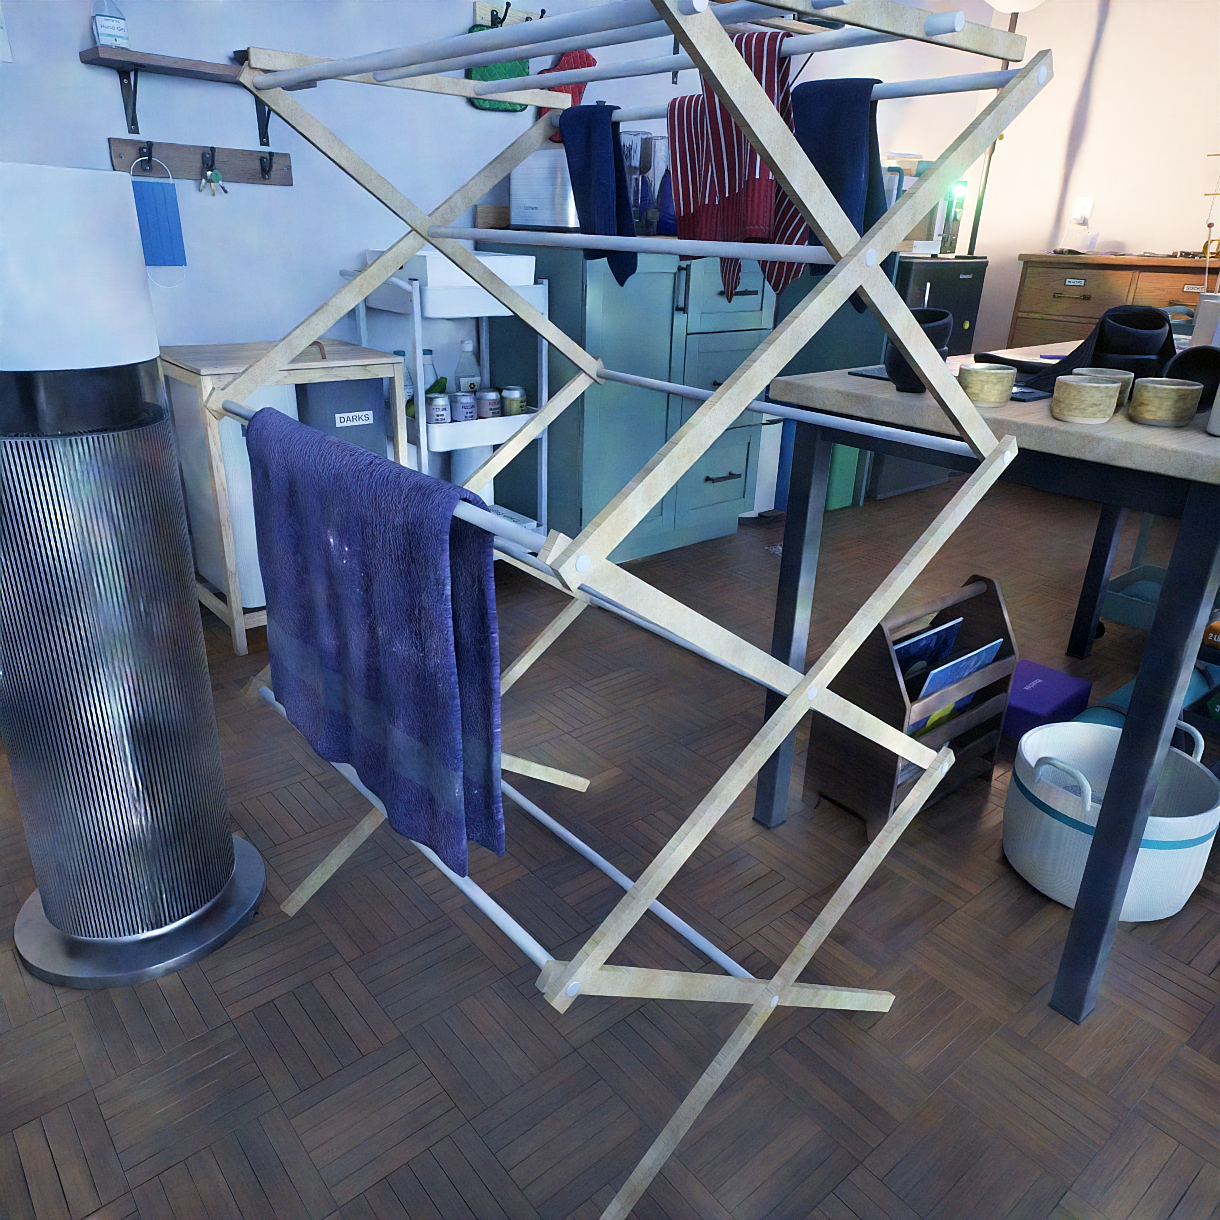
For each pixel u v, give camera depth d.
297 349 1.097
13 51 1.894
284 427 0.915
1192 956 1.339
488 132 2.576
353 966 1.262
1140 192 3.549
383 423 2.198
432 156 2.495
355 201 2.401
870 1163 1.026
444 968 1.263
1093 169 3.651
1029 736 1.511
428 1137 1.036
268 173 2.233
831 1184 1.003
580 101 2.687
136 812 1.197
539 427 1.357
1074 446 1.022
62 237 0.949
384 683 0.850
